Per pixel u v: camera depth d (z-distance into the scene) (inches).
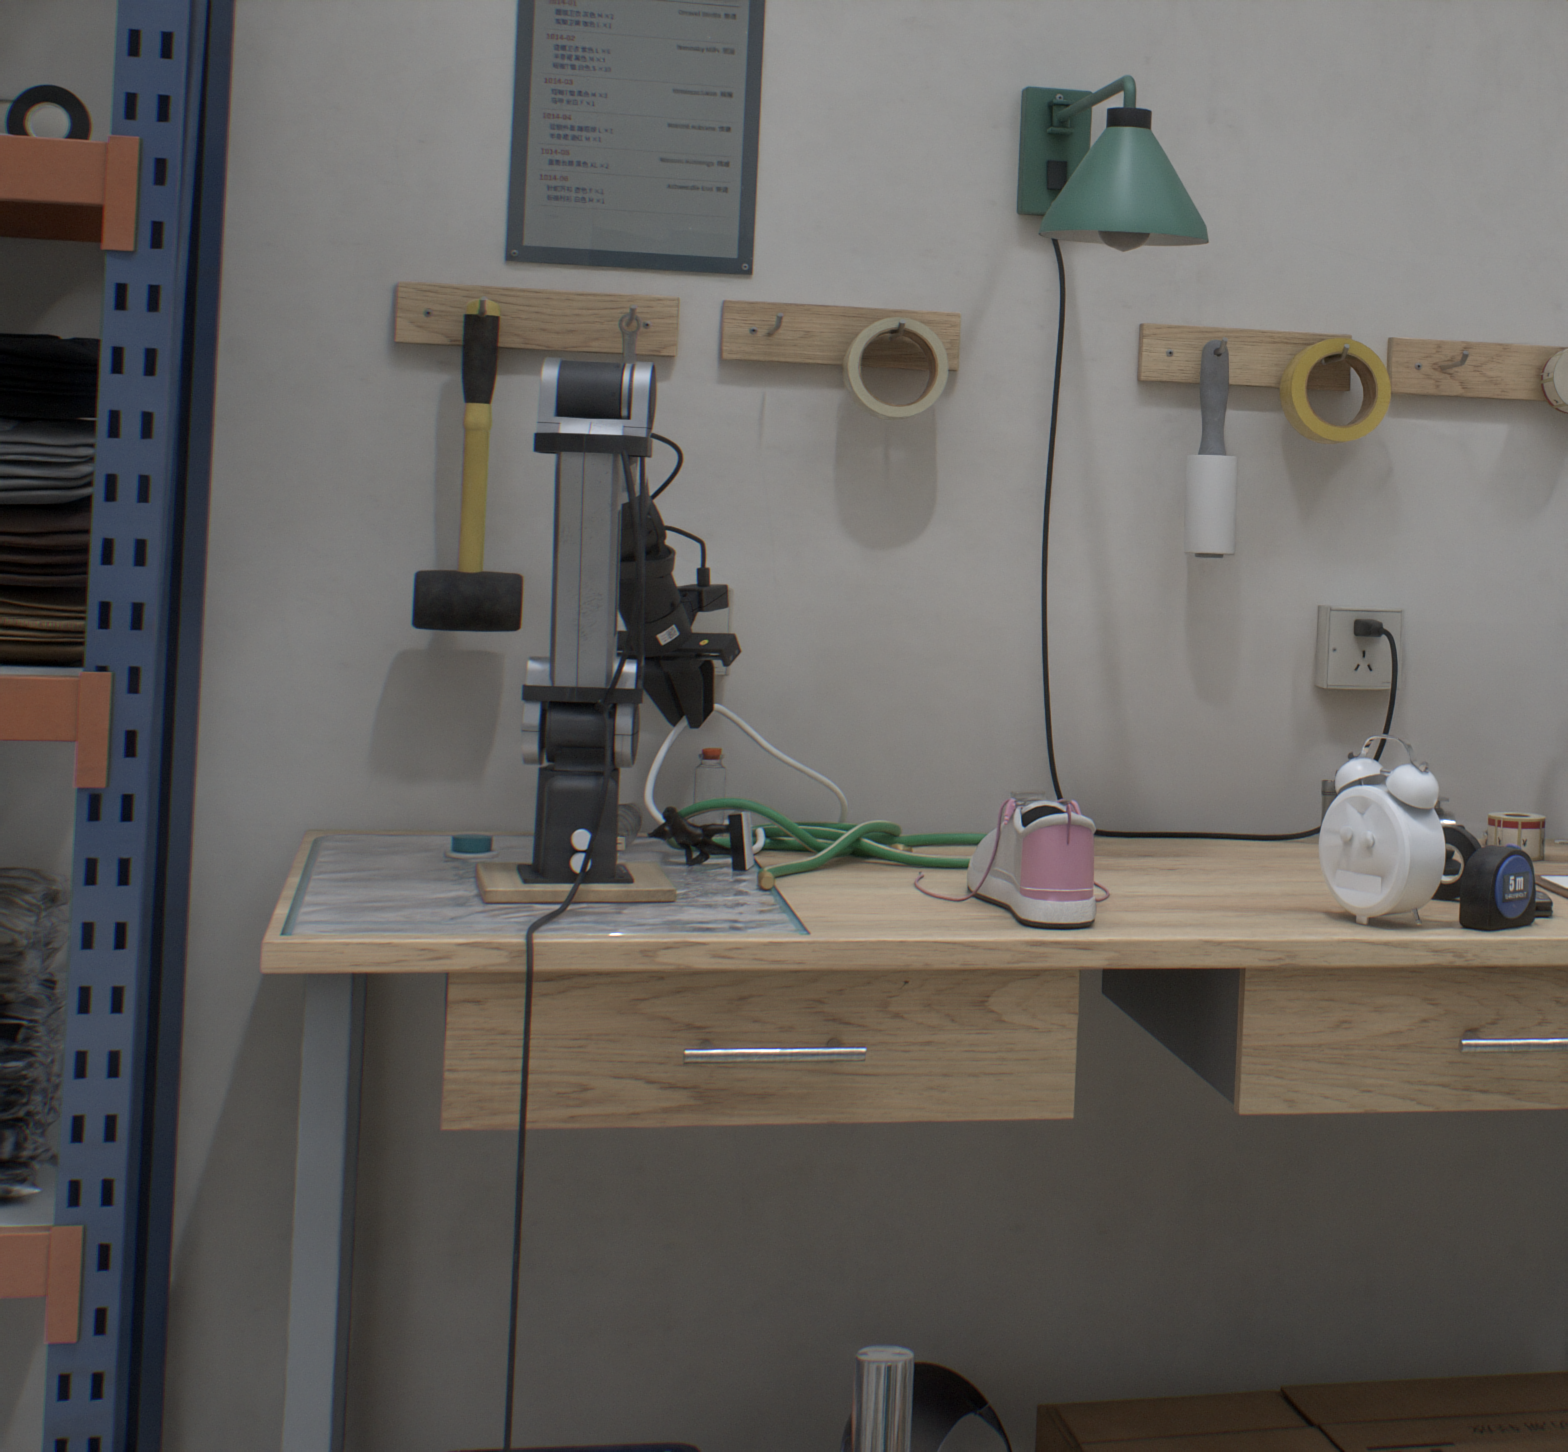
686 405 115.34
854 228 117.24
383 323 112.26
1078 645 119.53
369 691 111.95
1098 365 119.90
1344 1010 96.57
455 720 112.80
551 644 97.20
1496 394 123.87
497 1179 113.01
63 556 93.23
